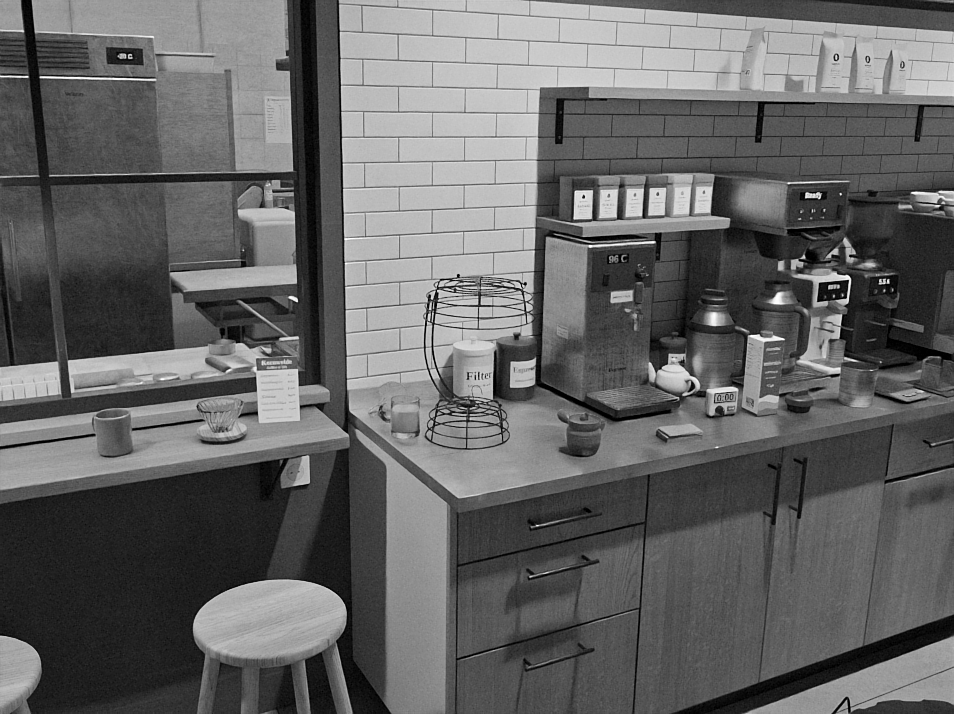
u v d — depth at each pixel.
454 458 2.333
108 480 2.138
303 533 2.723
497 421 2.610
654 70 2.902
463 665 2.268
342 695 2.083
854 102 2.980
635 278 2.724
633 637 2.514
